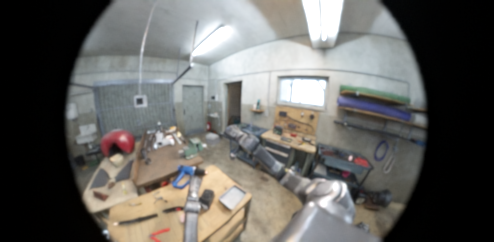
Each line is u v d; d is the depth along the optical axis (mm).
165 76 2210
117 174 395
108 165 420
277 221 825
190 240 169
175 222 275
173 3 512
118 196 256
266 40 1596
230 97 4581
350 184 742
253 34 1427
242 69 2256
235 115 5126
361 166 661
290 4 631
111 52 718
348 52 806
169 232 213
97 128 841
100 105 871
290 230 63
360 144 911
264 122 2107
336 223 52
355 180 734
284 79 1731
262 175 1720
